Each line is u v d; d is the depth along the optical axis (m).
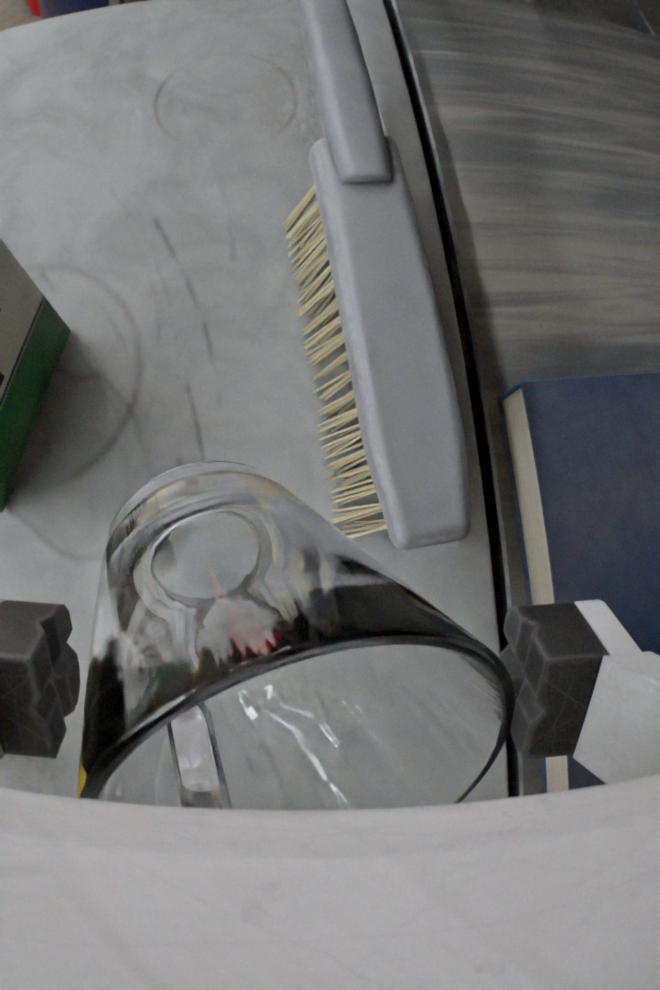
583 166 0.318
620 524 0.265
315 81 0.241
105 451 0.282
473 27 0.325
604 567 0.262
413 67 0.318
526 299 0.305
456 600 0.287
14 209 0.291
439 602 0.286
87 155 0.297
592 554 0.262
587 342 0.305
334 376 0.293
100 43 0.306
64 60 0.303
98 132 0.299
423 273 0.238
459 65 0.320
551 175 0.315
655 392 0.273
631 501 0.266
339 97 0.235
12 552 0.274
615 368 0.305
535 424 0.266
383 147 0.237
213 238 0.296
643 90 0.332
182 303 0.292
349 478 0.278
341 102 0.234
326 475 0.288
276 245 0.298
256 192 0.301
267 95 0.308
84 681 0.271
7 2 1.297
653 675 0.075
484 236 0.307
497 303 0.304
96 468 0.281
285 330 0.294
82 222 0.293
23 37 0.304
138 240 0.294
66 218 0.292
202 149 0.301
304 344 0.294
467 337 0.308
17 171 0.293
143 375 0.287
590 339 0.306
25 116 0.297
